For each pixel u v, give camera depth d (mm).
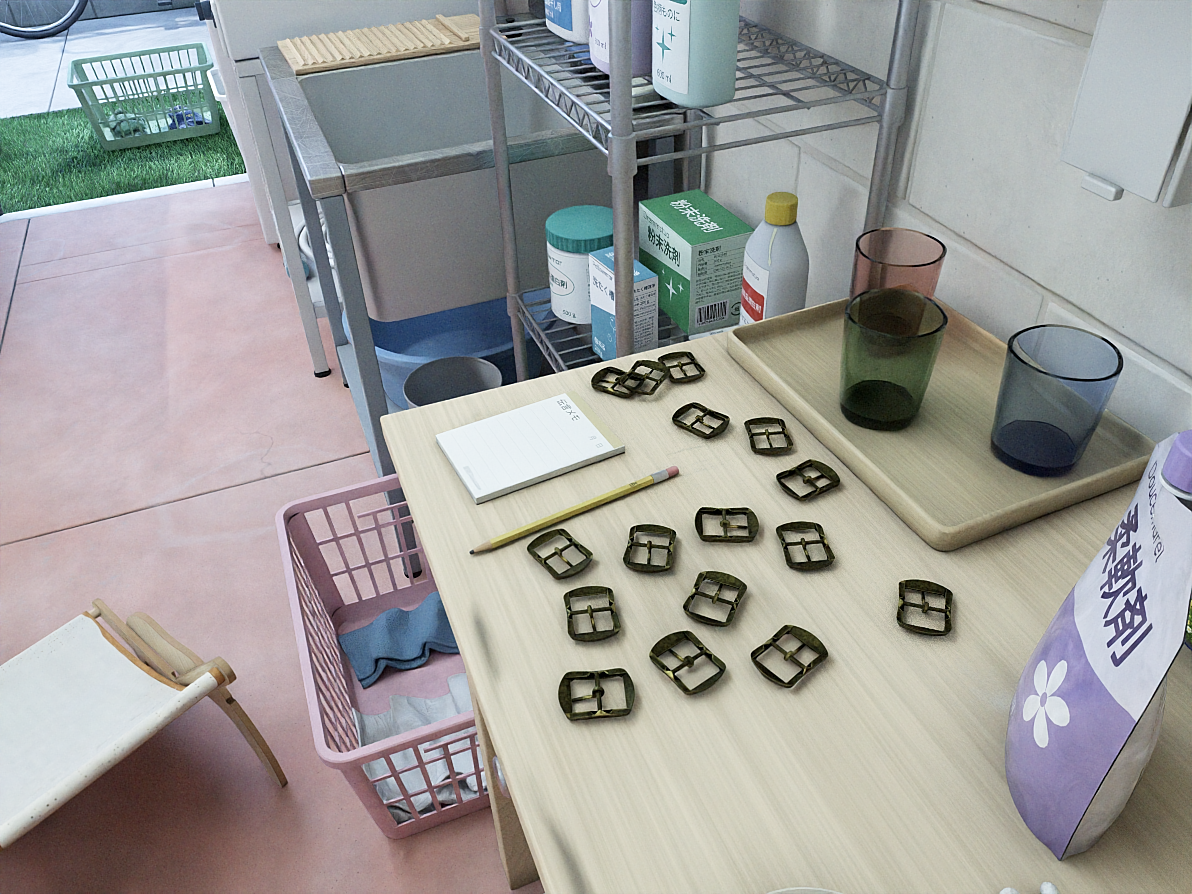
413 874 1237
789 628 589
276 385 2178
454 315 2089
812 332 871
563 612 615
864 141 980
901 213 955
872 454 725
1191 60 531
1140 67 562
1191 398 692
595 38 938
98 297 2556
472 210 1334
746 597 619
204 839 1287
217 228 2887
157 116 3717
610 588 621
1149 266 697
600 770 521
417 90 1648
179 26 4933
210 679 1155
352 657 1510
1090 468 703
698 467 728
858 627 596
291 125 1369
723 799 505
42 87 4144
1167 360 704
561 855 483
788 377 813
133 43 4690
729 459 735
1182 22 531
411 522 1594
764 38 1032
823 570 636
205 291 2561
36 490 1904
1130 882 461
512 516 691
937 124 872
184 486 1896
